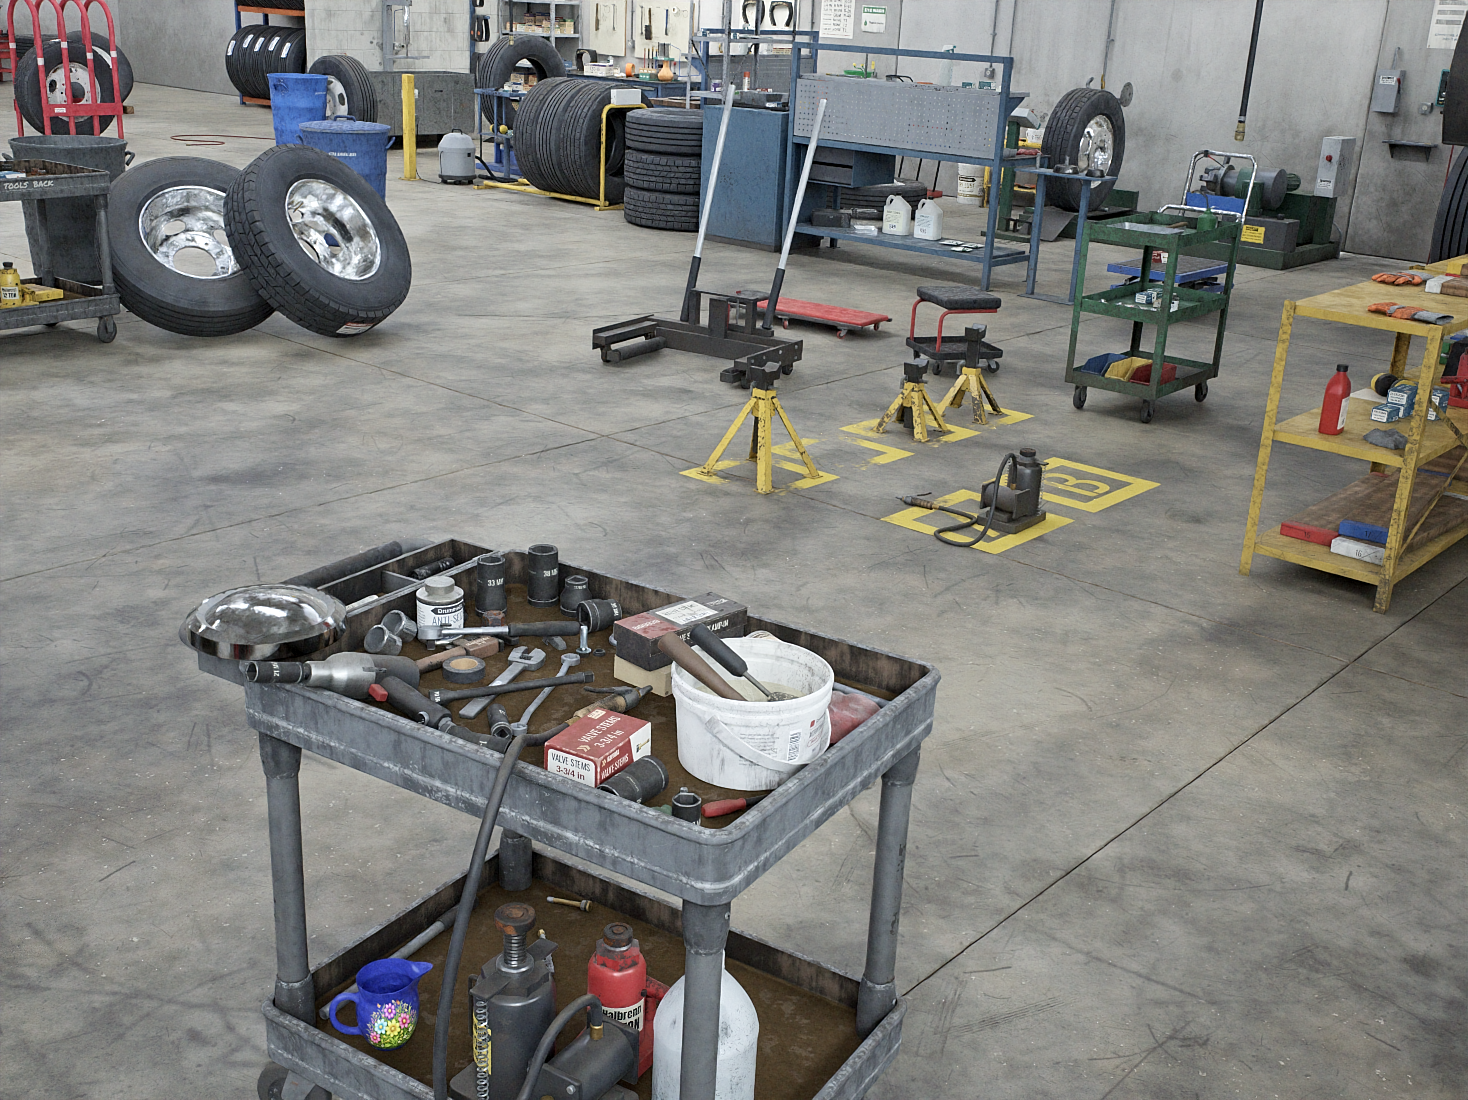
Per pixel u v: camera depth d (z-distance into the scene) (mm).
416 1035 2514
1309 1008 3012
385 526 5397
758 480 5978
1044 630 4777
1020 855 3504
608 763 2067
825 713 2216
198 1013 2840
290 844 2372
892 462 6435
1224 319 7538
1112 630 4802
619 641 2396
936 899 3316
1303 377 8331
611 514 5633
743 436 6706
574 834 1989
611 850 1959
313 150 8168
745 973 2715
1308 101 12857
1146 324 9540
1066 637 4732
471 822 3529
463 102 17502
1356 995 3059
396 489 5791
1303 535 5335
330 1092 2549
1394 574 5012
